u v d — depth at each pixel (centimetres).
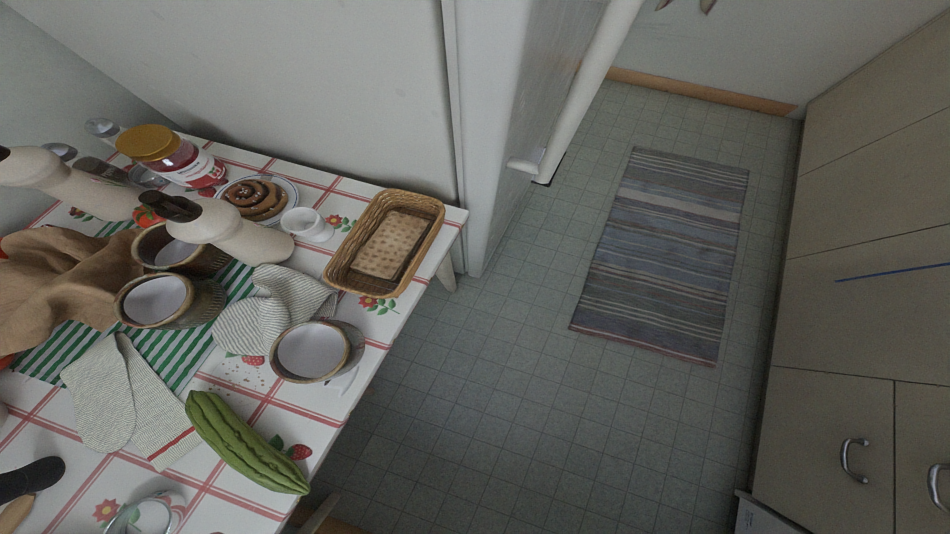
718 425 100.0
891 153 94.0
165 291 39.8
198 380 36.9
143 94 45.2
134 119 51.2
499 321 111.7
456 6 19.1
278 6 22.9
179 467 33.6
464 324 111.2
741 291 117.0
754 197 132.9
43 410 35.6
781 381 92.0
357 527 88.8
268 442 34.6
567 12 29.2
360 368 37.7
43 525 31.6
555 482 93.7
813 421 79.6
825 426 76.8
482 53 21.5
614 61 149.6
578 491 92.9
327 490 92.3
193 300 35.3
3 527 31.1
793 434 82.5
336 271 39.3
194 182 44.2
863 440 68.7
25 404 35.8
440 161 37.9
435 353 107.3
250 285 41.3
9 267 34.2
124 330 38.9
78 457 33.9
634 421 100.1
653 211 129.2
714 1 113.7
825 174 112.9
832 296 90.1
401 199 43.9
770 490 81.2
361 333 38.3
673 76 148.0
